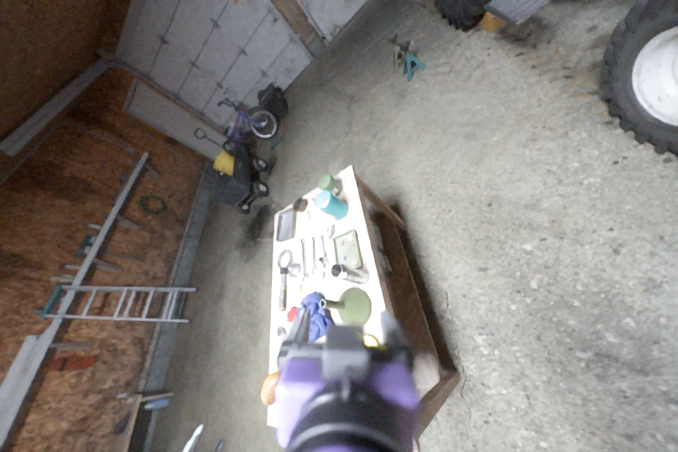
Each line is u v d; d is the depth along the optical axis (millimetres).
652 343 660
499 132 1205
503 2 1053
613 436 647
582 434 687
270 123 3907
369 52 2483
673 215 716
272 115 3298
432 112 1568
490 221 1083
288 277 892
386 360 152
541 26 1254
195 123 4571
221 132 4694
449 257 1151
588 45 1059
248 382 1842
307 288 797
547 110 1084
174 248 3928
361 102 2219
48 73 2392
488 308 968
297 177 2536
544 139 1050
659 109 720
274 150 3309
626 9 1000
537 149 1053
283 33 3263
